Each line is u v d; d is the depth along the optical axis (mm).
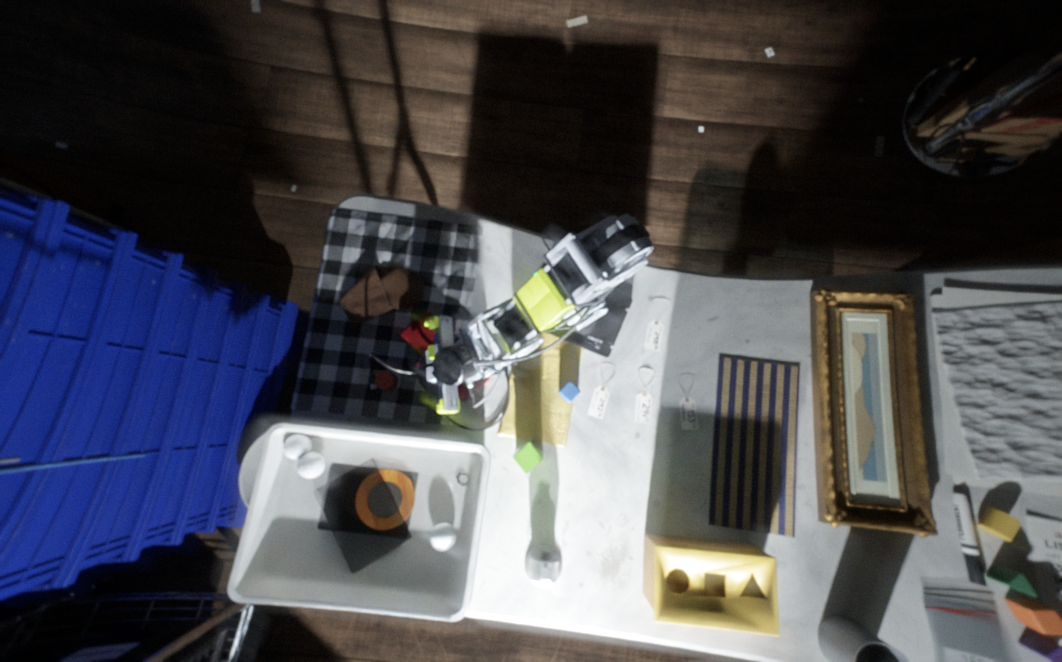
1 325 906
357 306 1068
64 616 1696
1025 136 1915
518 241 1106
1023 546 1023
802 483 1034
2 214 902
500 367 831
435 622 1684
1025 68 1951
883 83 1970
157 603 1696
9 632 1695
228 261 1860
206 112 1942
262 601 904
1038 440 1041
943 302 1082
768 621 898
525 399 1053
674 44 1996
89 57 1961
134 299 1108
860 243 1881
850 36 1998
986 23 1995
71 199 1728
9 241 911
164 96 1948
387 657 1670
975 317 1076
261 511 944
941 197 1906
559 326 820
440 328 935
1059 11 1993
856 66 1981
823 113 1955
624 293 1090
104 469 1107
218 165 1913
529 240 1107
